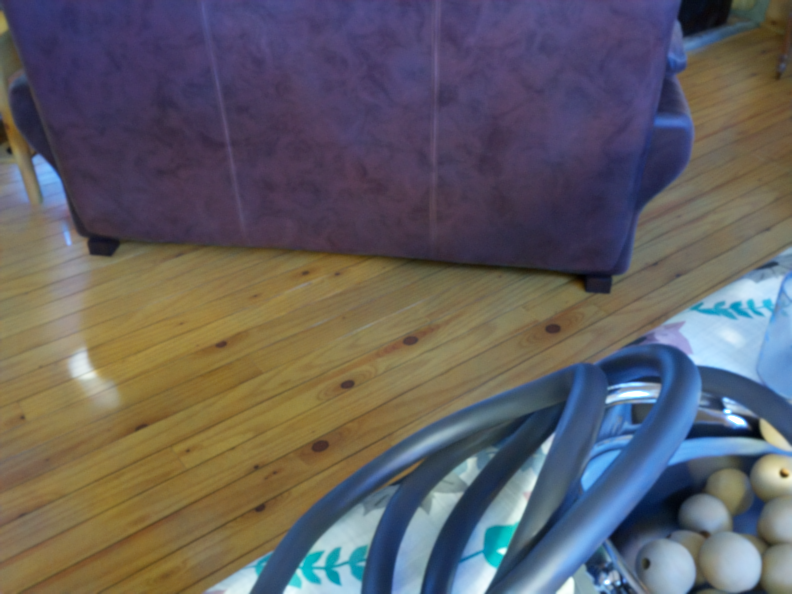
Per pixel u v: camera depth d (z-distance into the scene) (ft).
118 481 5.550
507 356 6.620
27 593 4.840
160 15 6.076
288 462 5.685
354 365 6.537
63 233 8.247
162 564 5.002
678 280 7.502
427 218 7.036
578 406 1.137
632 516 1.529
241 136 6.731
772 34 13.329
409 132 6.483
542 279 7.529
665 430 1.044
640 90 5.978
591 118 6.178
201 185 7.136
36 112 7.043
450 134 6.448
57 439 5.877
